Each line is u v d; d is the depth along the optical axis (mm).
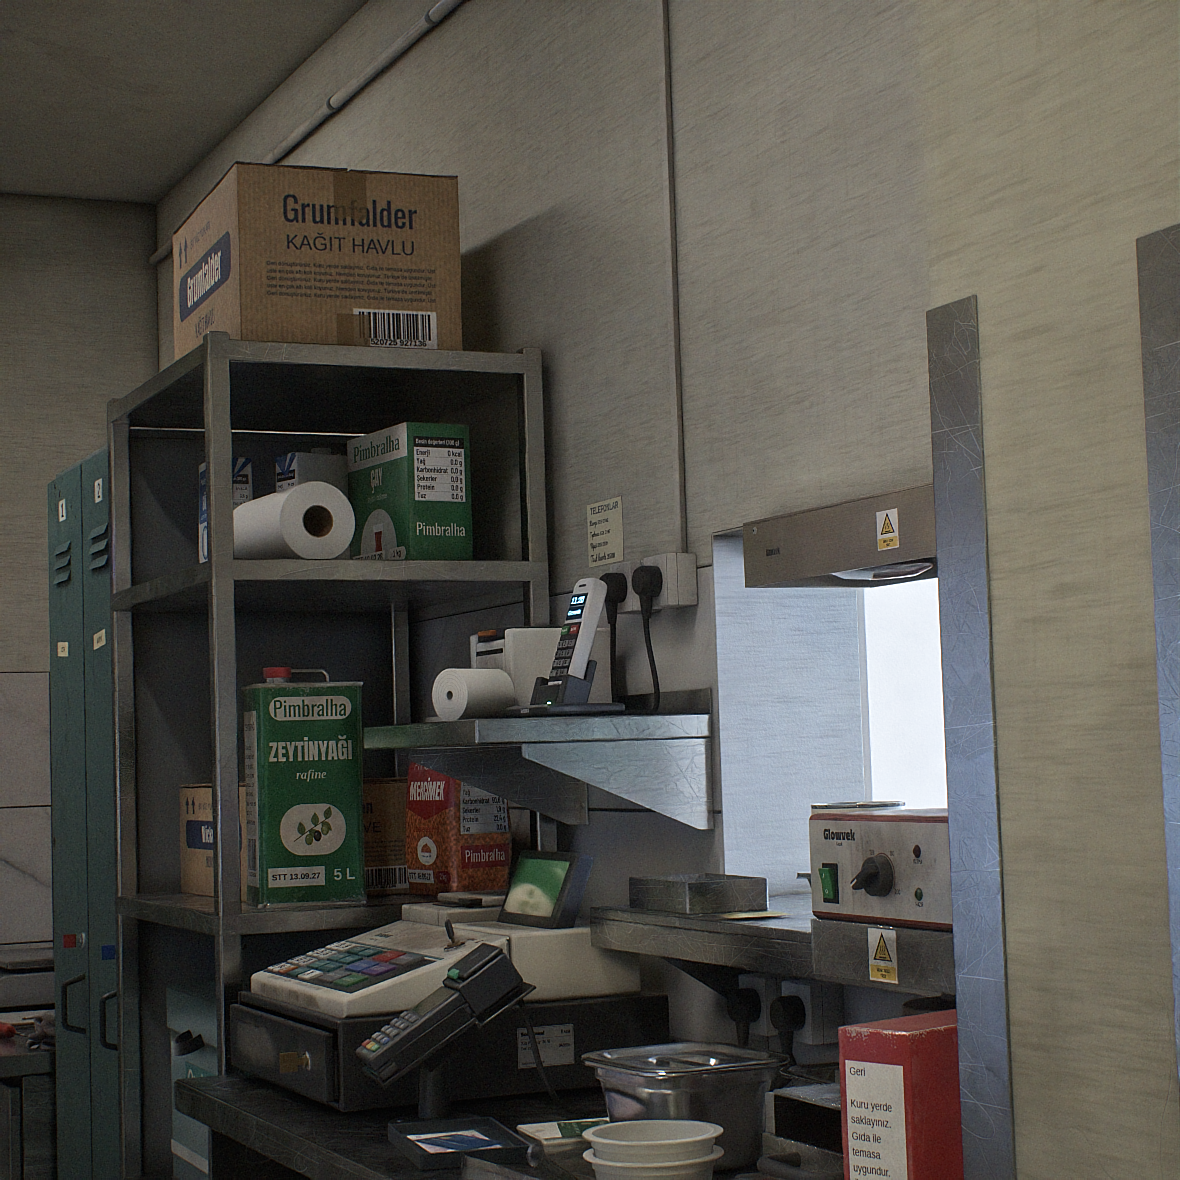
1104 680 984
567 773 2668
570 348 3134
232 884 2923
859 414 2443
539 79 3234
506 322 3344
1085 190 997
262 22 4010
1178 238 938
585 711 2718
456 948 2621
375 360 3063
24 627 5068
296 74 4284
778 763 2763
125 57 4182
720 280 2734
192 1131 3248
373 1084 2507
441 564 3080
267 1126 2473
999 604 1056
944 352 1095
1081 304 1000
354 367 3055
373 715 3663
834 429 2491
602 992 2653
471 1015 2468
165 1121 3470
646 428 2917
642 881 2576
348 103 4005
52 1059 3989
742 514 2682
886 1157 1415
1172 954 940
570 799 3088
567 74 3145
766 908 2502
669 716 2724
